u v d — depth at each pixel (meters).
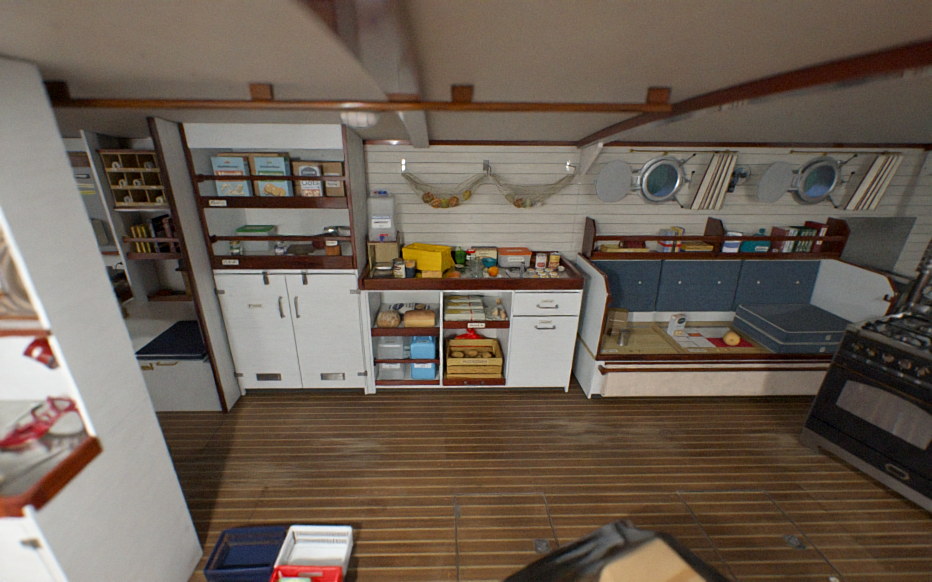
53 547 1.154
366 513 2.096
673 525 2.044
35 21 0.754
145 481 1.519
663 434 2.662
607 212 3.107
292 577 1.661
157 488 1.584
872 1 0.620
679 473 2.358
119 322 1.396
